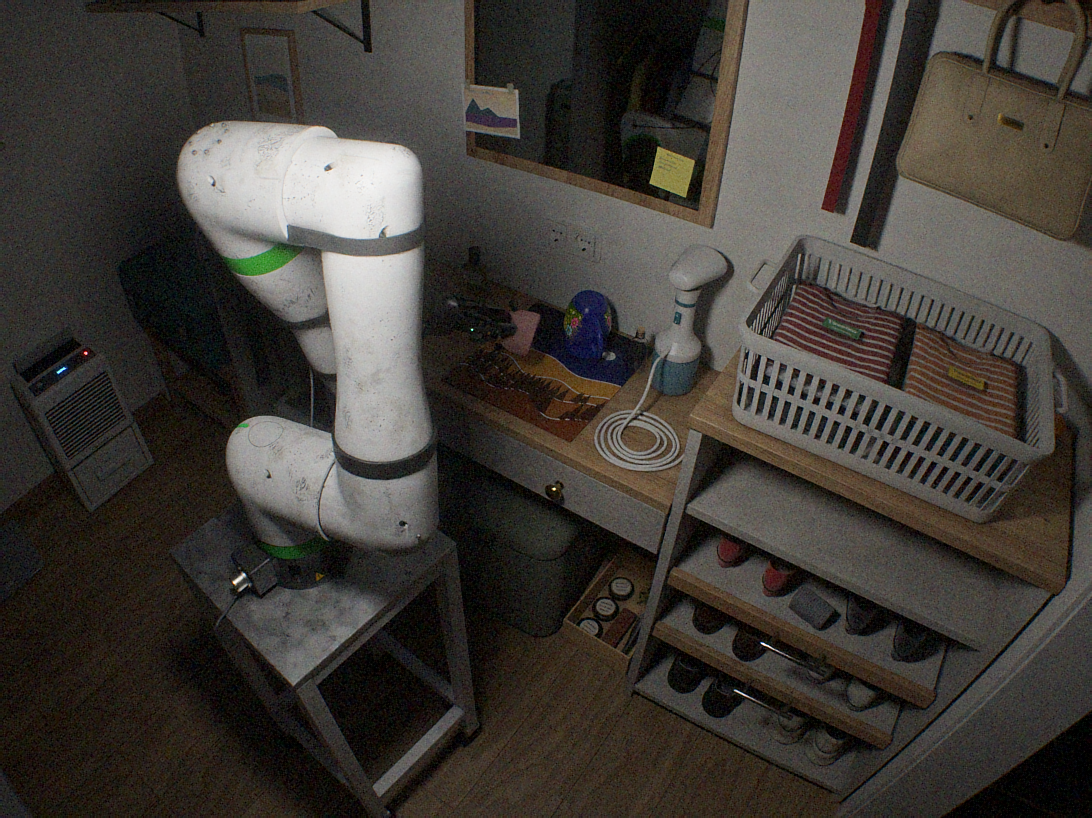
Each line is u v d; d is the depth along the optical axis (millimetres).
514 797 1503
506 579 1709
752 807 1483
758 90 1098
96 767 1426
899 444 906
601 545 1924
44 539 1942
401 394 748
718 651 1412
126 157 1913
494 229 1619
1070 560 876
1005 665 922
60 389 1780
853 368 973
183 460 2249
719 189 1250
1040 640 843
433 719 1644
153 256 2051
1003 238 988
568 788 1525
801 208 1179
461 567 1789
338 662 957
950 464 876
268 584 977
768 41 1036
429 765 1552
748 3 1014
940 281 1098
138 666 1663
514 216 1563
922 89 864
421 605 1894
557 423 1341
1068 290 960
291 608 977
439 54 1412
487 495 1640
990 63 850
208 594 981
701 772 1556
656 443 1306
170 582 1881
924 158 904
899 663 1191
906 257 1113
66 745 1453
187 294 1881
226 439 2334
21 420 1913
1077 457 1026
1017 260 992
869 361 987
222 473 2216
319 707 962
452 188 1618
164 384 2425
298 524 875
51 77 1568
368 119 1637
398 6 1389
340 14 1486
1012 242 982
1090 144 754
